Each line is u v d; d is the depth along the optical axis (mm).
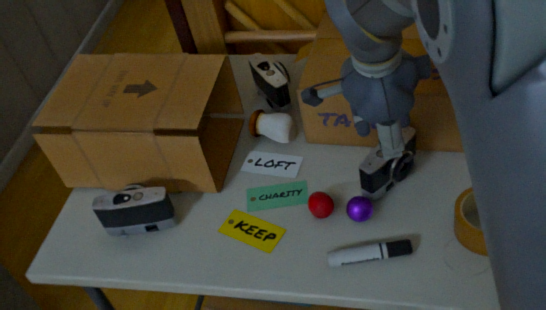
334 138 1099
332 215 1006
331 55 1081
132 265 1003
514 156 272
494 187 287
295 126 1129
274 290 927
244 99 1245
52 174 2274
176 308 1796
